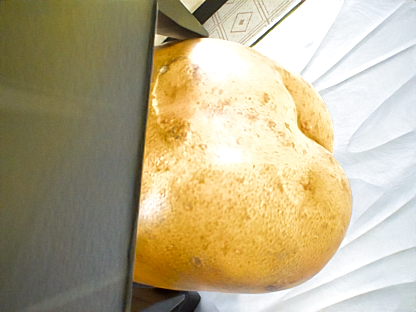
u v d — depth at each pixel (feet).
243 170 0.422
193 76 0.472
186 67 0.482
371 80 0.936
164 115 0.465
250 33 5.314
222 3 5.797
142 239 0.464
